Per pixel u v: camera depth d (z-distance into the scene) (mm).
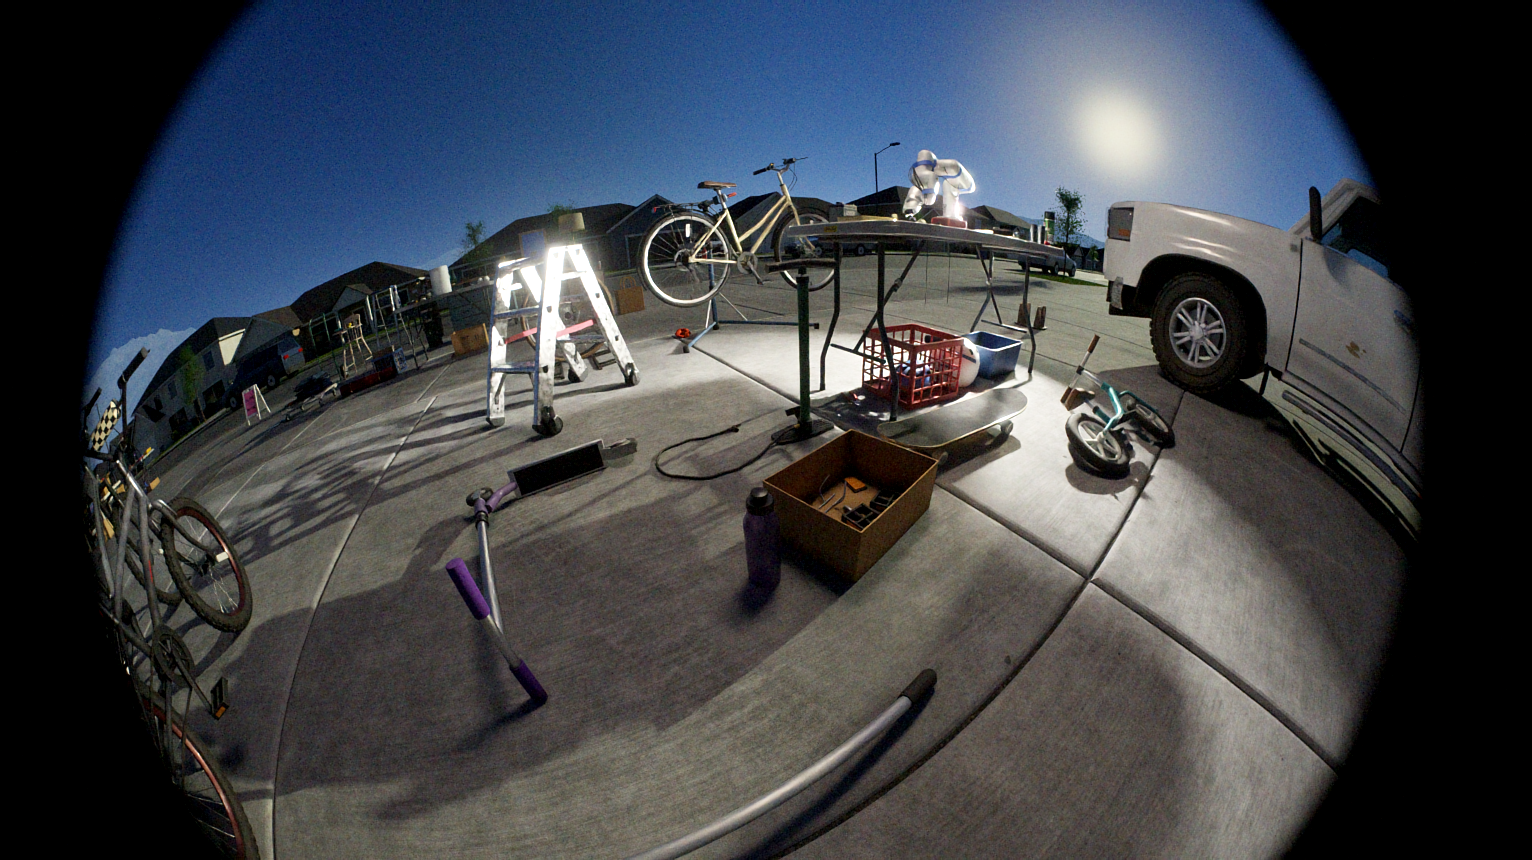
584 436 1554
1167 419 1355
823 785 447
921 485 904
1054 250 1559
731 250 2783
